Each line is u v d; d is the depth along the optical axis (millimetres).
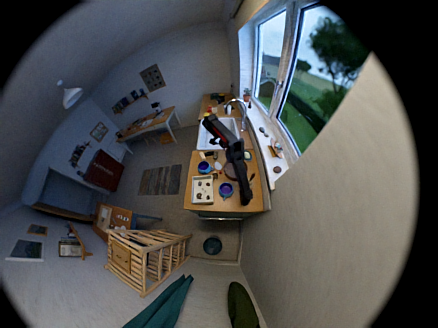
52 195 985
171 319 191
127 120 2114
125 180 2313
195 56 745
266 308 202
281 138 533
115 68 594
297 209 274
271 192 535
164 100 1699
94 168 1538
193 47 572
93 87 649
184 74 1112
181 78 1196
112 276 400
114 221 969
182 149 2182
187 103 1809
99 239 928
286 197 366
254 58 367
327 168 127
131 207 1930
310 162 199
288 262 242
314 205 182
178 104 1834
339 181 87
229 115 1038
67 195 1612
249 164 736
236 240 1296
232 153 413
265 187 575
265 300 251
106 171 1909
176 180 1894
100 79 592
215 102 1263
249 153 761
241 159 446
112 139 2233
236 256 1200
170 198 1788
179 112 2066
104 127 1805
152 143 2599
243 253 993
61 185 1360
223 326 177
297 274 162
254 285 455
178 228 1555
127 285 388
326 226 118
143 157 2449
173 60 802
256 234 718
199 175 796
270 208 496
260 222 675
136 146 2819
